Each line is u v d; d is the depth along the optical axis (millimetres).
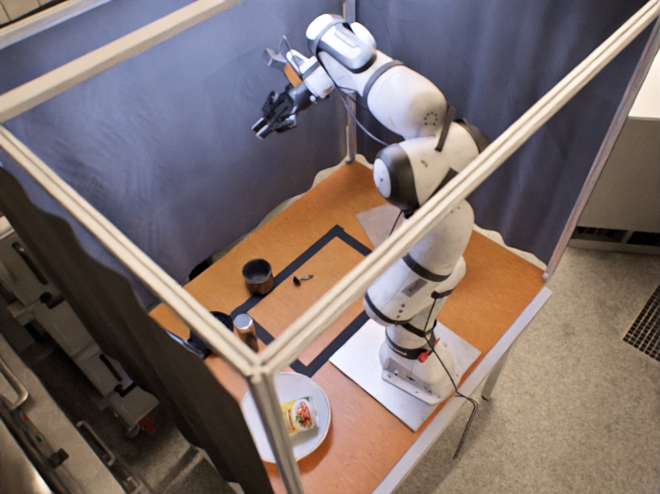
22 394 1378
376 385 1408
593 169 1287
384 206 1822
